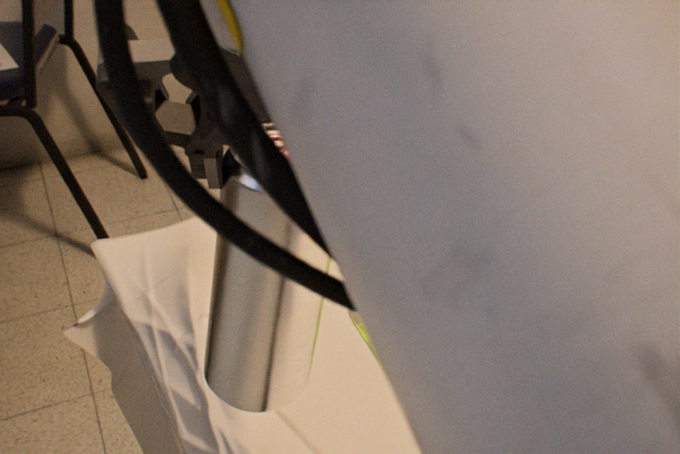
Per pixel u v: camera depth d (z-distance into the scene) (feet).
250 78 0.863
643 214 0.210
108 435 5.496
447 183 0.249
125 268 2.957
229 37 0.745
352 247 0.303
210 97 0.393
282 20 0.305
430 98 0.250
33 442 5.467
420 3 0.250
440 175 0.250
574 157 0.221
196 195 0.407
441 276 0.256
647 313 0.210
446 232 0.252
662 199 0.208
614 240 0.215
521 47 0.229
